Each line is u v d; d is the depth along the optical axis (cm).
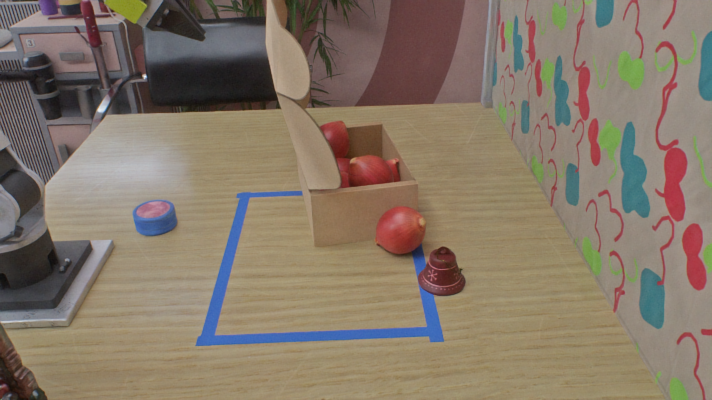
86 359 74.0
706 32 56.5
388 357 72.8
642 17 68.4
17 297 80.4
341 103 266.3
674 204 63.0
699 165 58.3
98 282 87.3
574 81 89.4
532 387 68.1
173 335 77.2
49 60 197.8
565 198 94.9
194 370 71.9
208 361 73.1
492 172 113.1
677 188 62.3
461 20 249.2
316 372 71.0
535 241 93.1
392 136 128.6
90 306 82.7
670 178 63.6
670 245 64.1
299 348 74.5
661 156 65.3
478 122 133.7
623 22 73.1
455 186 108.9
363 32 250.8
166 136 132.0
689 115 59.7
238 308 81.4
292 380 70.1
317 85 261.9
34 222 82.8
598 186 82.1
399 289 83.9
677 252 62.7
